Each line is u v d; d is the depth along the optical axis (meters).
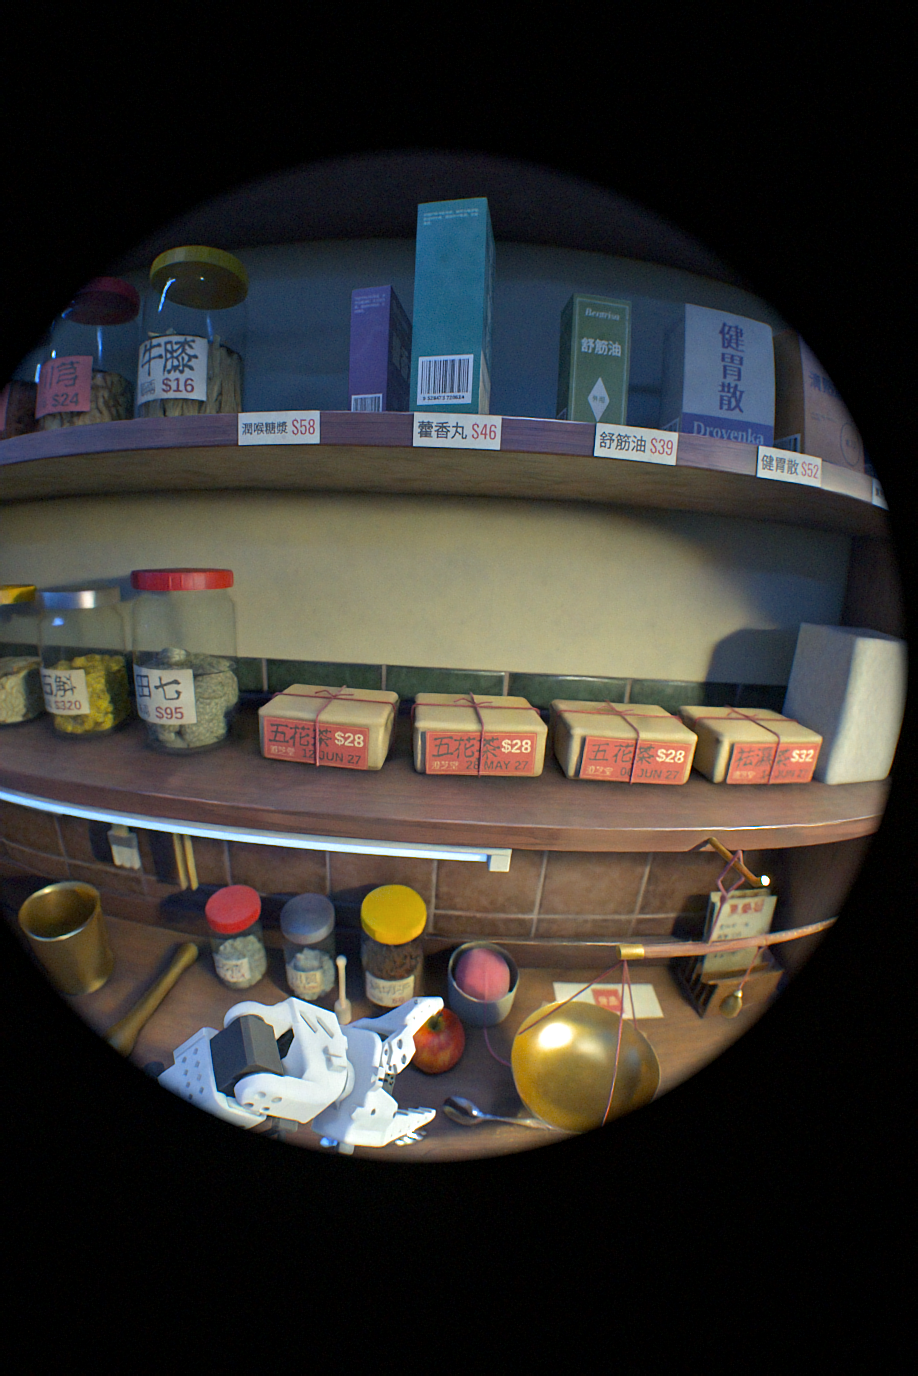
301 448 0.280
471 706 0.418
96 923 0.499
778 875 0.553
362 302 0.314
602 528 0.483
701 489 0.328
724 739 0.373
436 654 0.523
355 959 0.607
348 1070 0.215
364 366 0.324
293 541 0.502
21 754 0.368
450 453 0.280
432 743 0.379
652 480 0.316
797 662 0.428
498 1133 0.373
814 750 0.367
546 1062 0.370
